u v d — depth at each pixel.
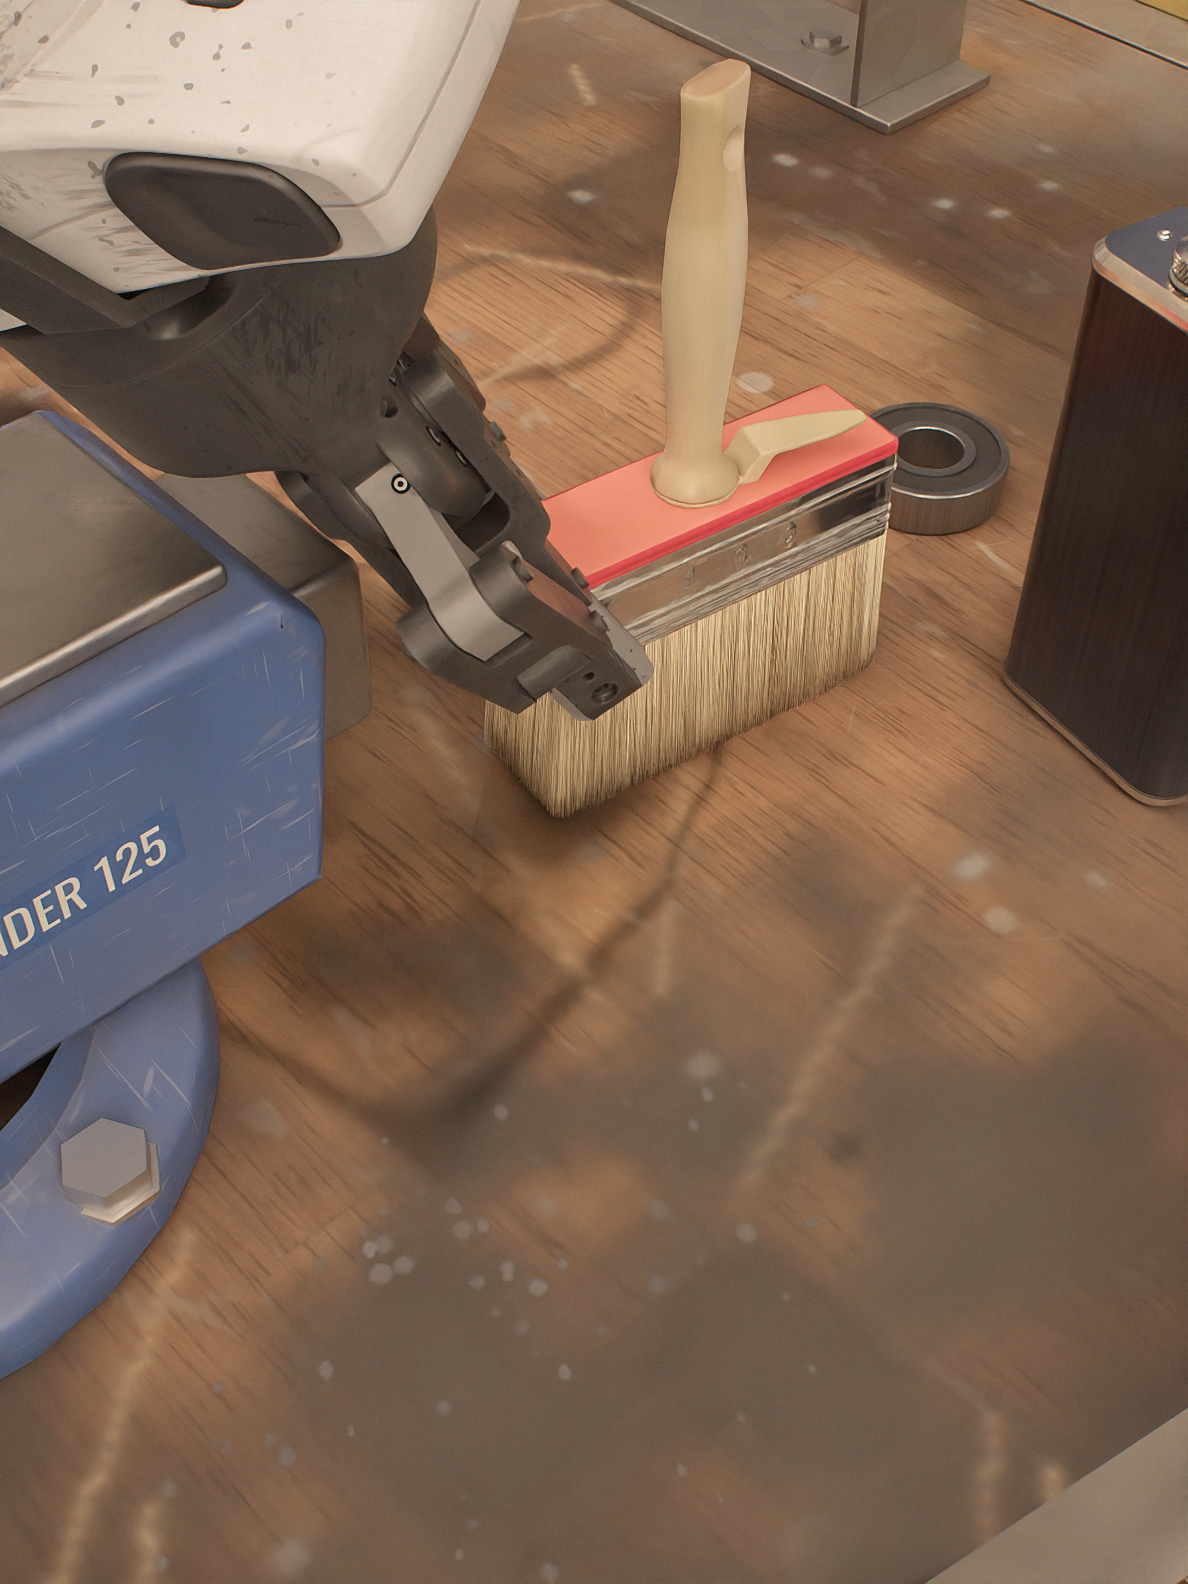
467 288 0.643
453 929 0.453
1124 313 0.415
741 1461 0.364
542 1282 0.387
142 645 0.355
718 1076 0.424
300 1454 0.364
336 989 0.439
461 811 0.477
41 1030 0.382
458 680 0.359
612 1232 0.397
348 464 0.342
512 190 0.687
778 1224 0.399
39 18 0.257
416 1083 0.423
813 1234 0.397
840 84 0.732
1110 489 0.441
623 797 0.480
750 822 0.477
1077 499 0.453
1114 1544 0.286
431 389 0.362
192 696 0.359
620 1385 0.374
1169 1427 0.294
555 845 0.469
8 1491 0.359
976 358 0.615
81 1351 0.379
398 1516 0.356
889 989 0.441
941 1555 0.352
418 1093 0.421
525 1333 0.382
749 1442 0.366
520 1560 0.351
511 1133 0.414
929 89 0.730
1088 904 0.458
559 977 0.443
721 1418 0.370
